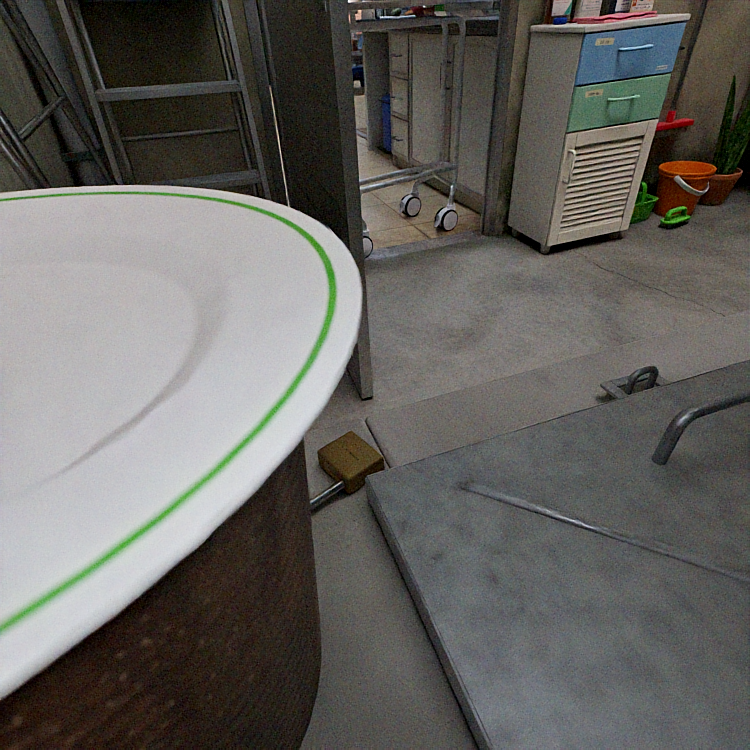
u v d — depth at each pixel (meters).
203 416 0.107
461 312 1.839
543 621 0.258
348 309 0.134
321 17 1.001
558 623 0.257
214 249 0.191
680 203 2.432
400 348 1.663
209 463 0.092
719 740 0.217
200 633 0.128
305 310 0.140
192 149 1.784
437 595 0.271
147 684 0.119
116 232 0.214
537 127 2.050
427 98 2.872
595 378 0.457
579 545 0.292
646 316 1.751
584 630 0.253
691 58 2.287
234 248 0.188
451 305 1.886
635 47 1.776
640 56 1.841
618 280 1.982
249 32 1.662
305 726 0.241
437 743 0.239
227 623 0.138
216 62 1.674
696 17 2.190
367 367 1.377
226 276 0.173
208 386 0.118
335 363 0.113
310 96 1.266
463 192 2.800
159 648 0.117
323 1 0.914
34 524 0.087
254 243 0.188
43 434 0.124
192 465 0.093
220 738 0.161
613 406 0.389
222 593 0.131
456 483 0.333
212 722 0.152
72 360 0.150
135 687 0.116
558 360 1.564
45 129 1.490
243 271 0.173
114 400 0.134
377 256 2.298
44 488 0.097
